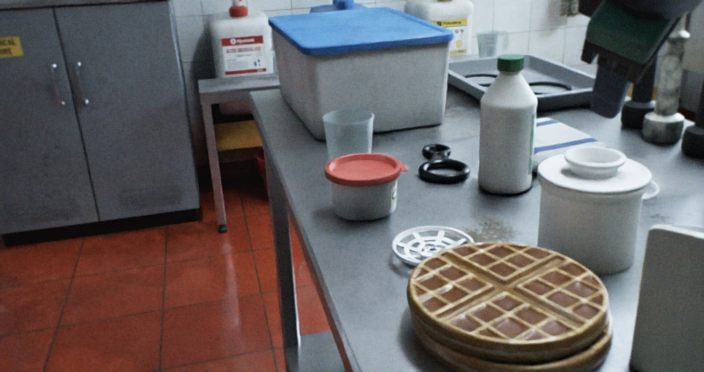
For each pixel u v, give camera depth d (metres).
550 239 0.705
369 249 0.762
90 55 2.494
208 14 3.004
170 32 2.529
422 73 1.125
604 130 1.113
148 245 2.708
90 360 2.025
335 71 1.079
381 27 1.205
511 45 3.401
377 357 0.580
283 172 0.999
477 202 0.869
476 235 0.782
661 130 1.030
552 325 0.549
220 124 2.826
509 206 0.854
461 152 1.046
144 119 2.626
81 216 2.712
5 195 2.613
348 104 1.109
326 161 1.035
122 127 2.618
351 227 0.817
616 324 0.611
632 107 1.102
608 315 0.569
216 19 2.747
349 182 0.803
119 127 2.615
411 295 0.597
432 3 2.914
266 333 2.108
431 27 1.178
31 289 2.429
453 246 0.744
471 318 0.560
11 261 2.636
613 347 0.581
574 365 0.534
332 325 0.657
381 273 0.711
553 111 1.224
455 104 1.296
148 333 2.139
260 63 2.803
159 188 2.741
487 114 0.857
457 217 0.830
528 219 0.817
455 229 0.764
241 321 2.176
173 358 2.013
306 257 0.796
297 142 1.126
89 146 2.616
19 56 2.442
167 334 2.129
